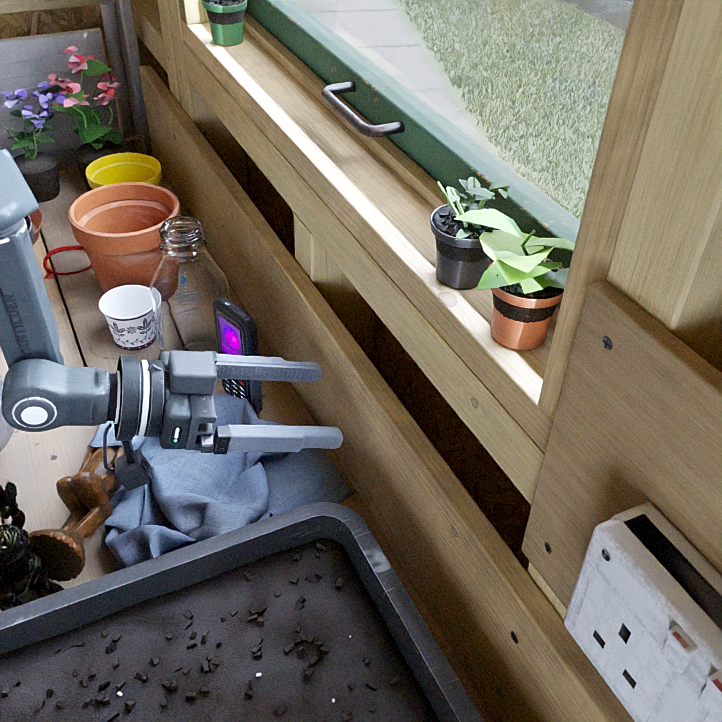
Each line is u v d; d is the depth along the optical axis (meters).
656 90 0.334
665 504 0.376
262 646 0.559
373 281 0.658
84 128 1.158
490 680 0.604
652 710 0.370
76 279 1.052
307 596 0.591
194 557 0.587
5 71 1.167
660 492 0.376
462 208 0.554
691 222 0.332
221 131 1.123
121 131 1.330
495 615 0.564
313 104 0.818
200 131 1.109
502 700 0.593
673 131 0.329
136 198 1.022
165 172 1.258
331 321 0.751
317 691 0.536
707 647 0.326
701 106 0.313
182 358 0.644
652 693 0.367
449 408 0.764
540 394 0.475
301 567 0.609
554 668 0.504
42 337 0.620
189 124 1.074
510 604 0.537
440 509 0.604
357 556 0.604
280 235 1.115
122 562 0.691
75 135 1.263
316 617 0.578
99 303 0.921
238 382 0.847
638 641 0.366
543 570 0.499
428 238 0.626
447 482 0.602
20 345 0.620
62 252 1.100
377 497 0.732
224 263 1.051
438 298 0.565
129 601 0.578
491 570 0.550
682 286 0.346
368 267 0.660
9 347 0.618
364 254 0.661
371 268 0.654
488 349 0.522
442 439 0.798
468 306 0.558
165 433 0.632
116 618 0.573
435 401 0.789
